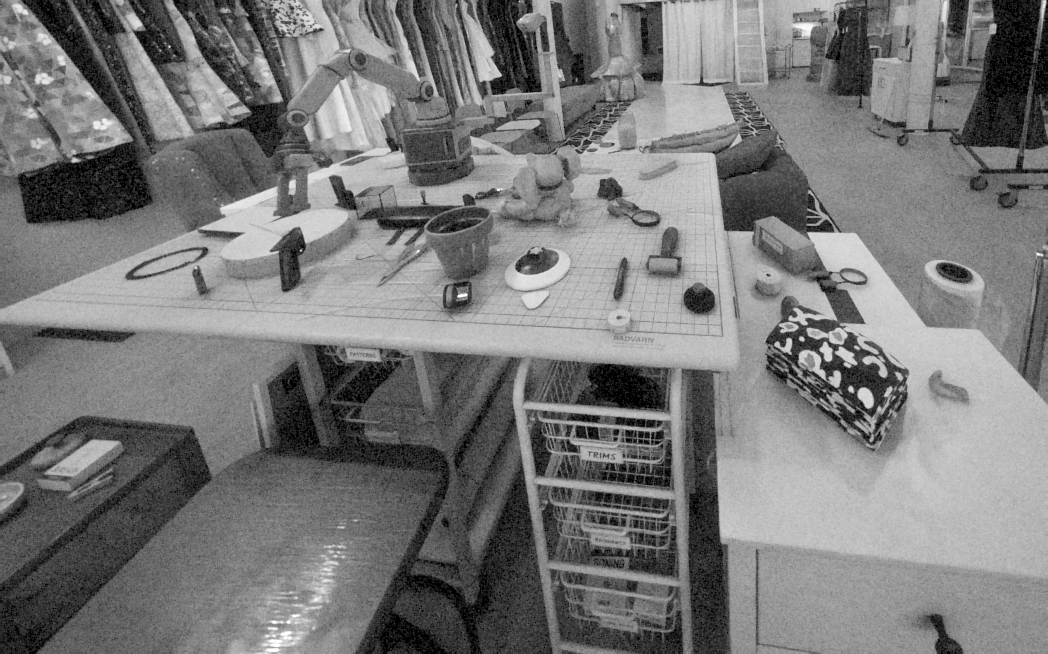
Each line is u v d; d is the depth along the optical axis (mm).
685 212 1107
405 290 831
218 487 670
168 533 610
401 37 4176
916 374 729
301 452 720
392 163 1642
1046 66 2908
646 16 12505
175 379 1751
